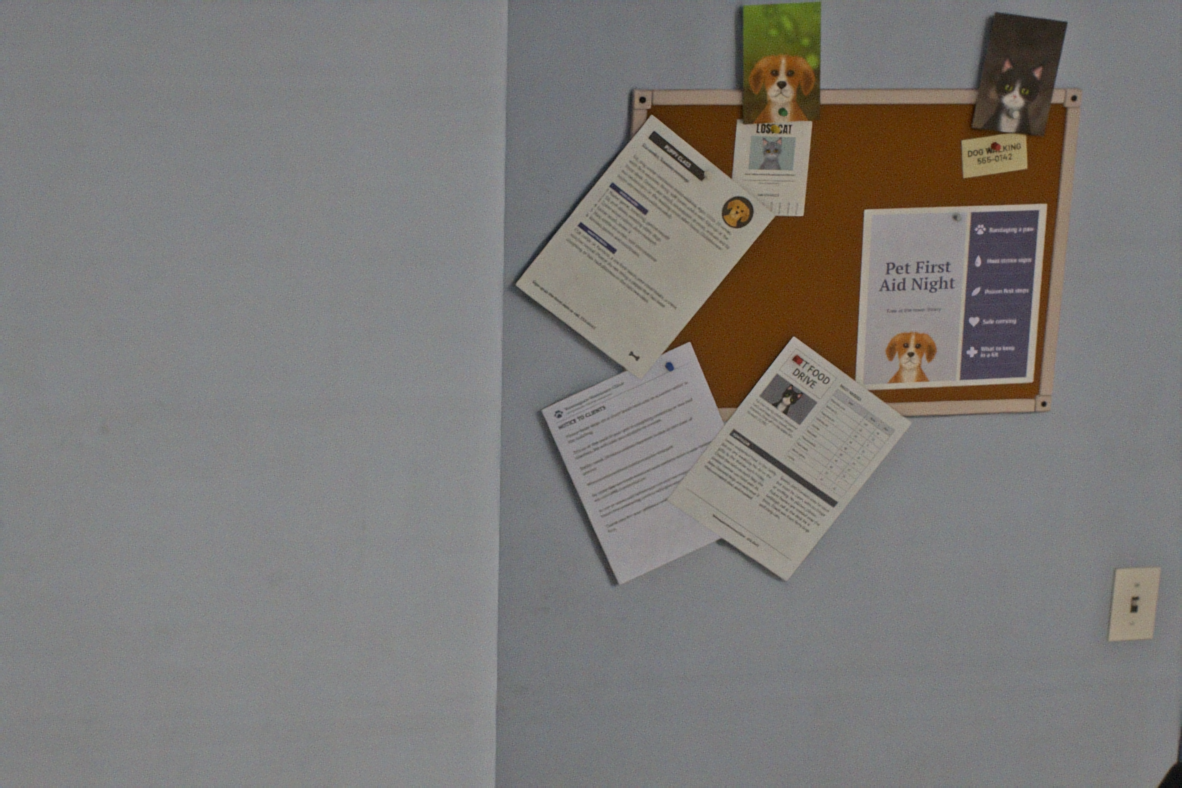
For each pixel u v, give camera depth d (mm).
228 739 1966
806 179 2647
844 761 2927
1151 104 2712
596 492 2719
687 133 2603
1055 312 2761
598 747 2852
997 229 2713
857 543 2828
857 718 2910
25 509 1864
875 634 2875
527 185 2597
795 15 2574
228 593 1922
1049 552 2885
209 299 1836
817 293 2697
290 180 1817
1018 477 2841
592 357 2681
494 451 1924
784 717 2889
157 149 1789
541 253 2607
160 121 1782
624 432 2701
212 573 1913
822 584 2837
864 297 2709
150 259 1816
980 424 2807
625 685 2831
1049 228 2727
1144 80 2700
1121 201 2745
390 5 1787
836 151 2644
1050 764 2989
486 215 1856
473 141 1834
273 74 1787
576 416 2683
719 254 2648
